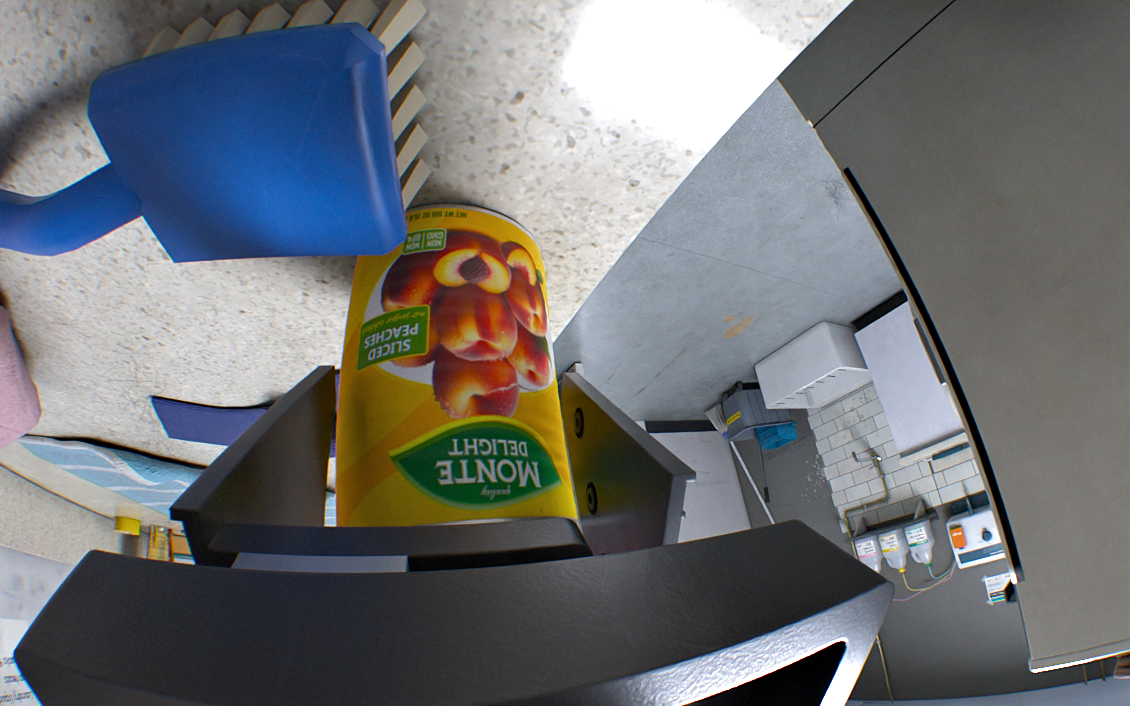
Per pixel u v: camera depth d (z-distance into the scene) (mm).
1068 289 434
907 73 610
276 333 156
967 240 548
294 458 68
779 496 3442
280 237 77
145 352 125
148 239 84
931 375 2140
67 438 142
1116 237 378
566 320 215
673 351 2443
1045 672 1664
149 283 98
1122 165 360
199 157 51
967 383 544
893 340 2333
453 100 98
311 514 75
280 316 148
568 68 100
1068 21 378
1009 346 498
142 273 92
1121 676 312
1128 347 369
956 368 558
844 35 709
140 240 82
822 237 1748
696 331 2285
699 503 3463
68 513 234
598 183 141
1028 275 477
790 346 2679
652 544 76
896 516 2630
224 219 66
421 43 80
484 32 84
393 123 80
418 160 106
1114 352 384
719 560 51
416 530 51
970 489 2261
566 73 101
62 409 117
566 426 128
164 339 125
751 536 57
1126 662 313
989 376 519
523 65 95
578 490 117
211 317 130
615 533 92
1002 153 497
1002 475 491
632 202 153
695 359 2613
